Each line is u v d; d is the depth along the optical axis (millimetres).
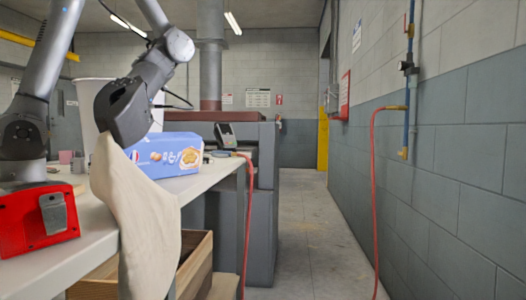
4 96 6005
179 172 781
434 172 1216
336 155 3965
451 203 1082
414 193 1410
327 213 3428
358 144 2644
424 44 1332
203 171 884
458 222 1034
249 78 7195
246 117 1848
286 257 2251
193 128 1891
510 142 797
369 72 2300
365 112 2408
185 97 7407
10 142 445
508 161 803
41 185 317
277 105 7173
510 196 794
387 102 1845
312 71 7019
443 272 1130
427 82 1295
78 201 518
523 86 758
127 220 391
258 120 1846
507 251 802
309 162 7196
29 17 6536
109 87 484
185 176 791
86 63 7622
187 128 1895
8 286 245
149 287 406
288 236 2689
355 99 2808
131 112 461
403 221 1542
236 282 1465
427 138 1285
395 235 1655
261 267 1810
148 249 431
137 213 423
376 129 2079
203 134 1887
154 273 441
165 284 494
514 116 785
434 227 1206
